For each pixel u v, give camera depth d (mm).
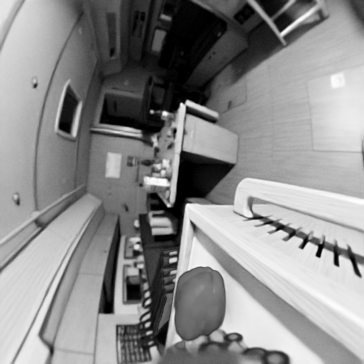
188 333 91
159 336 314
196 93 1817
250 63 962
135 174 2211
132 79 2005
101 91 1816
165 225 1356
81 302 514
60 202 956
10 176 314
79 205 1415
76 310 438
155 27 1371
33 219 506
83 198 1634
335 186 352
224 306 104
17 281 209
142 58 1996
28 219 489
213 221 158
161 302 374
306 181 553
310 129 508
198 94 1748
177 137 889
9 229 282
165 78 1456
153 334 298
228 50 1080
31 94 370
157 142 1714
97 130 1815
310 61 376
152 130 3305
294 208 115
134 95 2062
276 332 53
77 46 674
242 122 1148
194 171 2122
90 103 1540
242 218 192
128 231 2326
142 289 1184
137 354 347
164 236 1648
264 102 873
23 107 333
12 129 284
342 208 54
